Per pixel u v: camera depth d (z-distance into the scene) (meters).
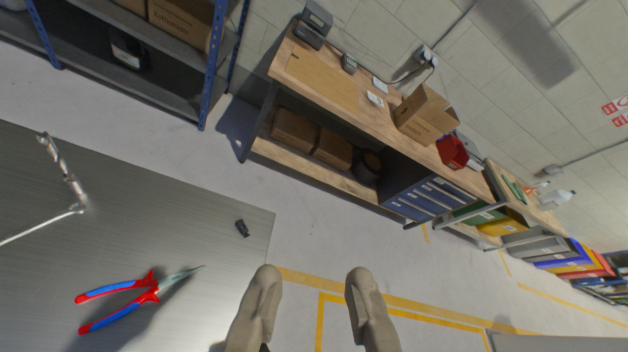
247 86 2.002
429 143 1.546
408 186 1.789
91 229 0.424
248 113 2.069
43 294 0.356
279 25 1.593
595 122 1.963
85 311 0.369
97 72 1.395
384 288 1.848
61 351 0.338
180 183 0.553
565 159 2.327
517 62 1.639
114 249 0.427
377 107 1.496
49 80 1.341
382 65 1.744
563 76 1.687
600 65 1.607
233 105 2.022
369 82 1.660
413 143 1.501
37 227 0.386
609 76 1.659
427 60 1.634
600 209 2.948
